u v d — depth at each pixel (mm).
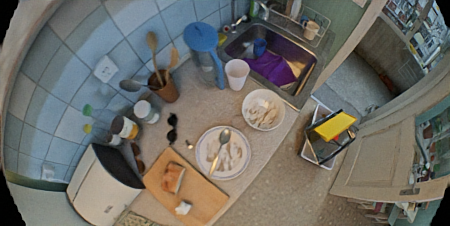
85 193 293
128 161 501
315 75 632
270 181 1203
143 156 511
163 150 521
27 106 106
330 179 1149
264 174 1232
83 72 285
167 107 590
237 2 679
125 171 433
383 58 1395
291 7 673
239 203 1136
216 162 477
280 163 1262
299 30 752
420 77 758
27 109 108
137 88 439
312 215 1021
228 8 663
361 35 626
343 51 836
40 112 165
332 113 1203
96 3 199
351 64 1713
